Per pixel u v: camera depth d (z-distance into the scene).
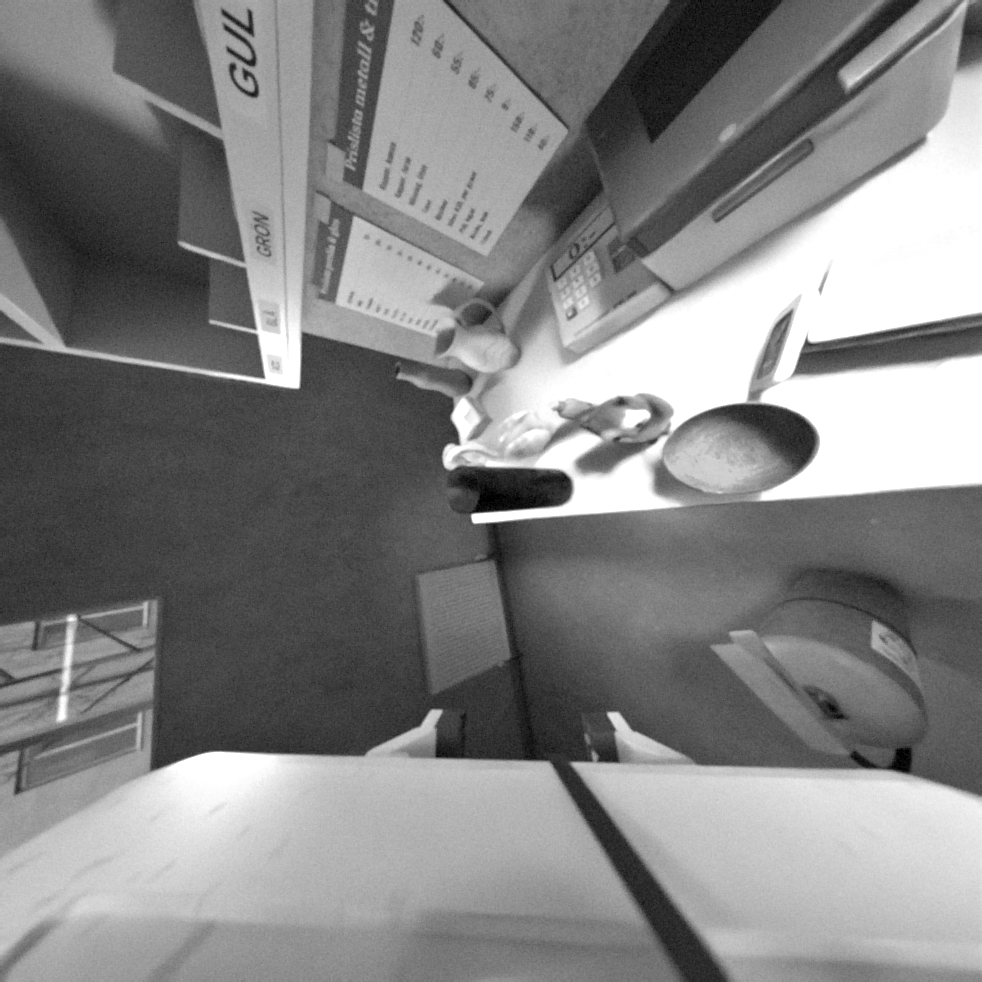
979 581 0.659
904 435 0.226
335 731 1.383
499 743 1.822
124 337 0.447
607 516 1.433
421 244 0.492
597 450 0.453
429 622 1.667
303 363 1.724
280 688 1.311
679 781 0.066
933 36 0.161
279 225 0.276
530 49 0.296
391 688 1.560
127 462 1.218
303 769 0.072
